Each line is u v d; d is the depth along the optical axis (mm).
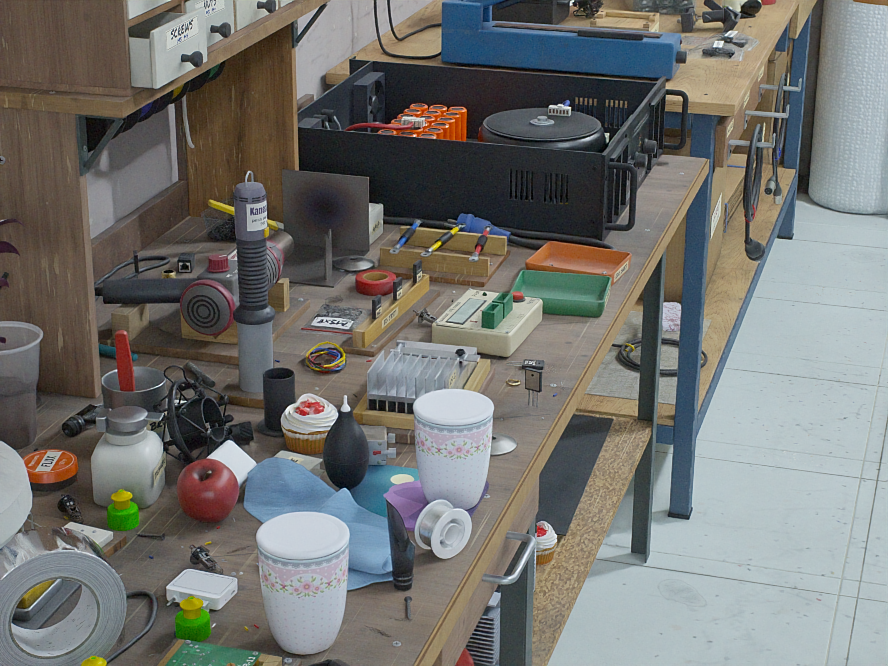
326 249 2567
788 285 4831
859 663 3108
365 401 2132
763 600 3302
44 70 2080
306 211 2703
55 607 1737
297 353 2338
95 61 2057
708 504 3652
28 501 1086
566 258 2672
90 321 2165
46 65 2077
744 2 3888
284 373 2119
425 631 1708
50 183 2111
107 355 2321
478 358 2182
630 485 3729
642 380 3328
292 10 2516
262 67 2728
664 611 3263
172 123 2824
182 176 2834
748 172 3304
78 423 2096
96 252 2562
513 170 2758
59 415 2156
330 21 3463
